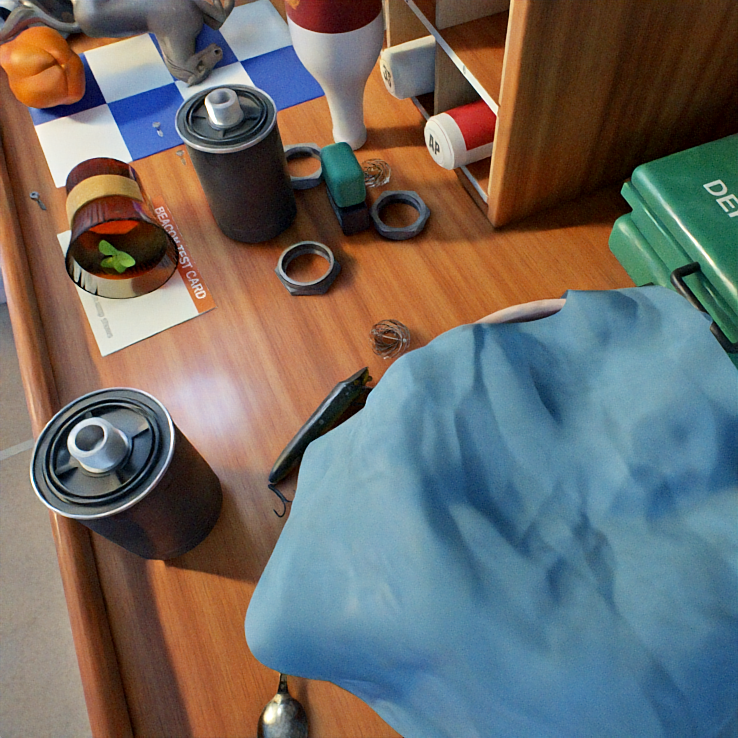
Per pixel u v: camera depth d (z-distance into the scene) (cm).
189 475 40.0
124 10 66.3
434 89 62.6
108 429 35.7
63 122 68.0
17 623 125.4
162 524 39.5
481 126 58.9
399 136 67.8
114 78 71.8
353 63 55.3
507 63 47.4
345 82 57.5
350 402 50.3
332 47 53.5
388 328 55.6
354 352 54.3
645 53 51.3
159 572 45.0
